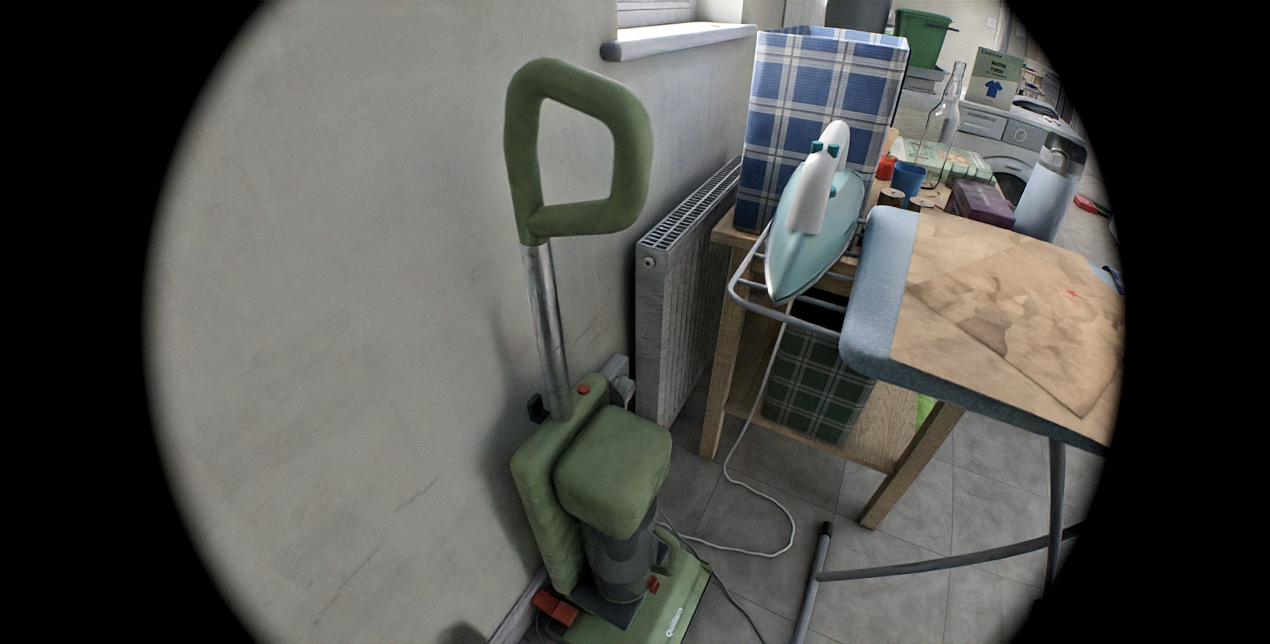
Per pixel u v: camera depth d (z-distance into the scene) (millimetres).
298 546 379
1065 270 479
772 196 732
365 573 470
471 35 388
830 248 484
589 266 726
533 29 453
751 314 1845
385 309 405
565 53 511
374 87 325
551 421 585
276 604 364
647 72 695
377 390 423
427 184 404
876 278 459
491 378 584
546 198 571
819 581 980
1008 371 342
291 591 379
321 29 271
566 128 561
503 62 433
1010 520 1085
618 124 295
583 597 805
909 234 544
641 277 828
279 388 330
